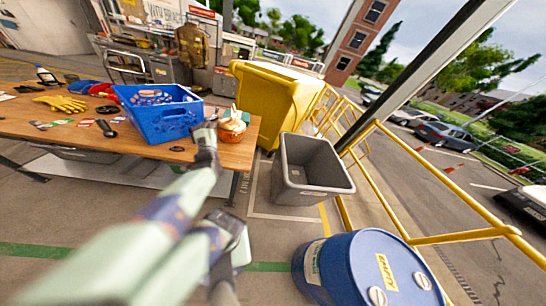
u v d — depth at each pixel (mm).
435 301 569
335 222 1501
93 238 937
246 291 914
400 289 580
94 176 1074
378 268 632
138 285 137
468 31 889
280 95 1411
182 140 845
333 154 1409
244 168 786
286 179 974
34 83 950
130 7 3039
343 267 626
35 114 726
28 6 2693
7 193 1004
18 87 847
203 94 3406
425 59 1117
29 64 2692
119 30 2835
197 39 2480
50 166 1045
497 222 604
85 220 1004
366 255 669
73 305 85
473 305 1977
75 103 827
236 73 1449
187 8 5028
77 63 3262
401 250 729
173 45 2843
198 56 2659
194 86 3299
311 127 3328
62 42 3339
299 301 930
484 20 840
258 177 1766
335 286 640
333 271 671
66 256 835
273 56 3133
